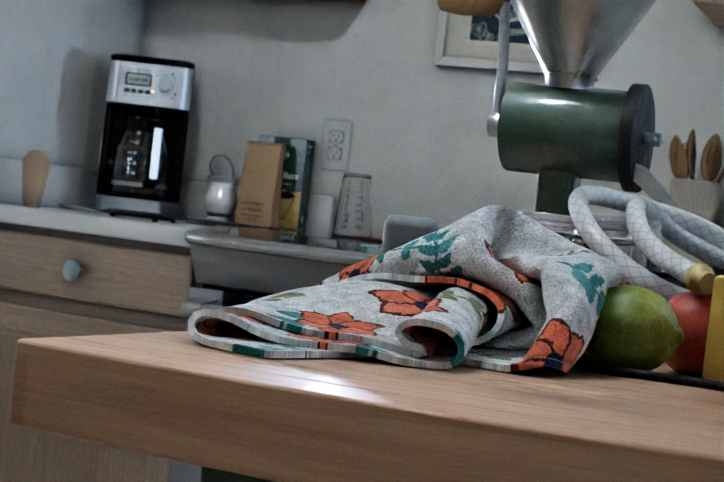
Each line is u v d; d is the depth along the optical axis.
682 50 3.271
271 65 3.667
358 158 3.570
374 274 1.005
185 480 2.967
